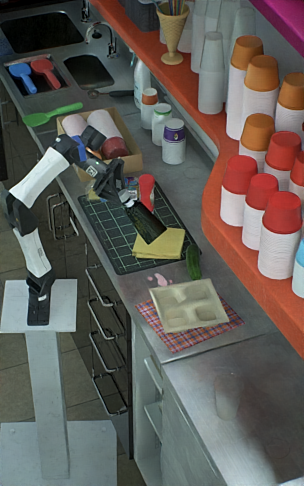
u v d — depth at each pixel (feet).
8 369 13.431
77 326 12.759
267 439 8.543
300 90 8.323
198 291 9.979
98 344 11.780
